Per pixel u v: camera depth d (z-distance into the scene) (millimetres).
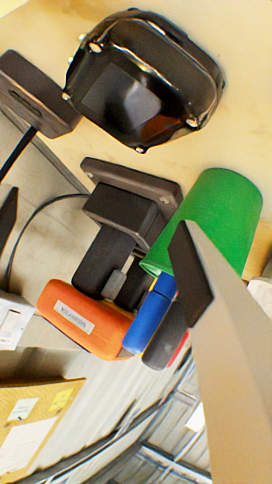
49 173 379
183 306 71
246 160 158
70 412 939
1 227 62
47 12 105
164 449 3701
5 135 292
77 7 97
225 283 62
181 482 3300
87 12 99
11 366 549
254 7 60
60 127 200
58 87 181
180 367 3275
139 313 185
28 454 619
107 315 252
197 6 73
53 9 102
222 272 66
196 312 64
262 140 132
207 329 60
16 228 367
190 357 3758
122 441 2535
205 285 63
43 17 110
